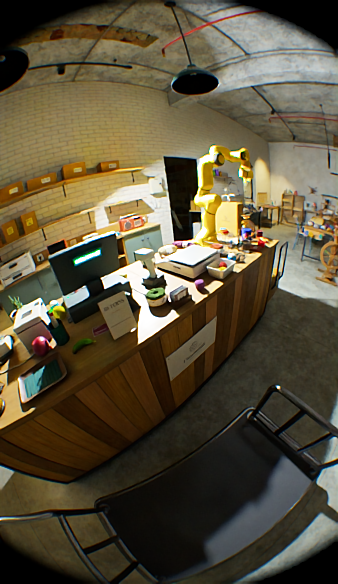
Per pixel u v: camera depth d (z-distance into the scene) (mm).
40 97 833
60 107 1105
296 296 2037
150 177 2368
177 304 705
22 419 338
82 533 290
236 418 792
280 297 2080
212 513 369
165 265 1010
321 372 1088
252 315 1474
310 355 1269
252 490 427
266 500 352
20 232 1540
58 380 447
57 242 1774
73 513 228
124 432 773
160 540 254
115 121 1676
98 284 759
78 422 532
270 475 464
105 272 797
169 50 695
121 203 2321
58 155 1465
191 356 907
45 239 1790
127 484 687
